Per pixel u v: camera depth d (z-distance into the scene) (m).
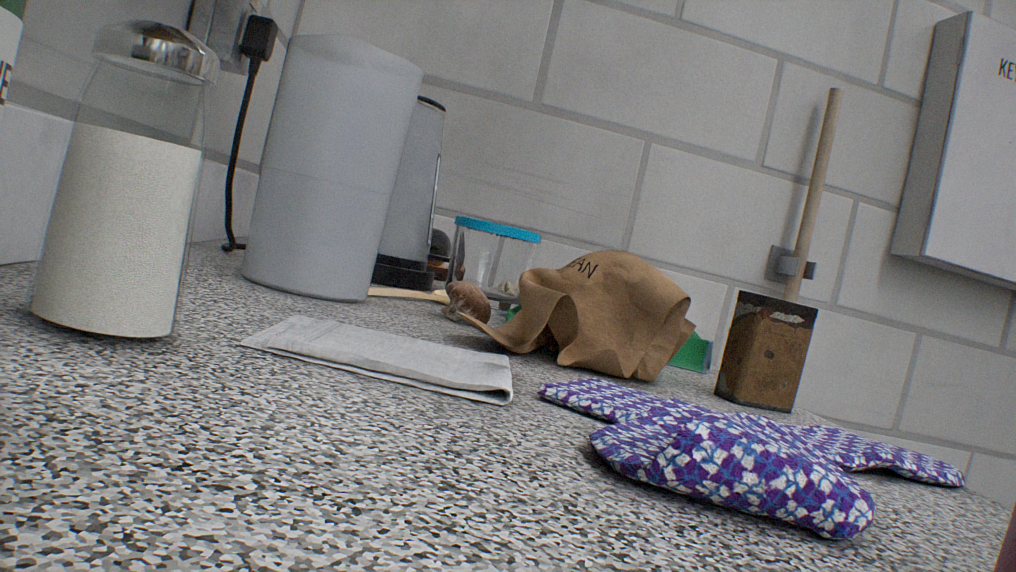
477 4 1.203
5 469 0.163
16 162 0.396
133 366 0.278
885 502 0.340
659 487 0.287
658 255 1.271
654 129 1.253
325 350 0.363
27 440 0.183
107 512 0.158
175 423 0.228
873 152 1.300
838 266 1.313
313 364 0.362
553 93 1.229
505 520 0.216
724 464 0.263
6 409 0.199
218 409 0.254
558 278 0.558
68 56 0.467
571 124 1.236
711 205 1.275
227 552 0.156
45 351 0.266
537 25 1.216
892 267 1.324
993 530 0.325
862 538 0.273
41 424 0.196
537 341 0.596
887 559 0.252
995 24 1.200
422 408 0.327
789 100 1.274
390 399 0.330
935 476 0.402
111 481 0.174
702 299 1.287
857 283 1.318
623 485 0.279
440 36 1.201
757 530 0.257
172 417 0.233
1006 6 1.309
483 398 0.367
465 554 0.186
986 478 1.389
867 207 1.308
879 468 0.424
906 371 1.347
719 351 1.300
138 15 0.565
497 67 1.215
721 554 0.226
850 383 1.334
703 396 0.562
